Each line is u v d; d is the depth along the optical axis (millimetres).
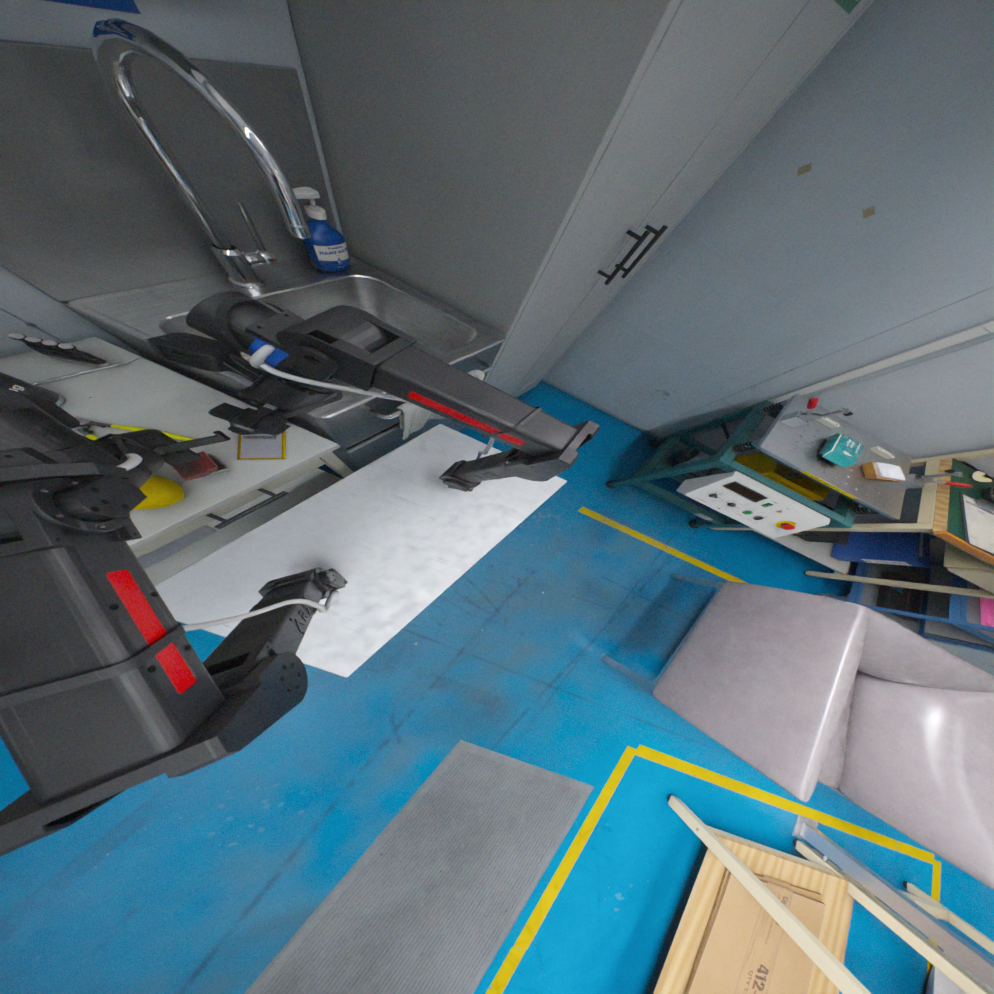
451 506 678
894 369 1006
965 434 1113
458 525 666
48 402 243
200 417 540
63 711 148
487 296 659
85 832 756
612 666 1208
